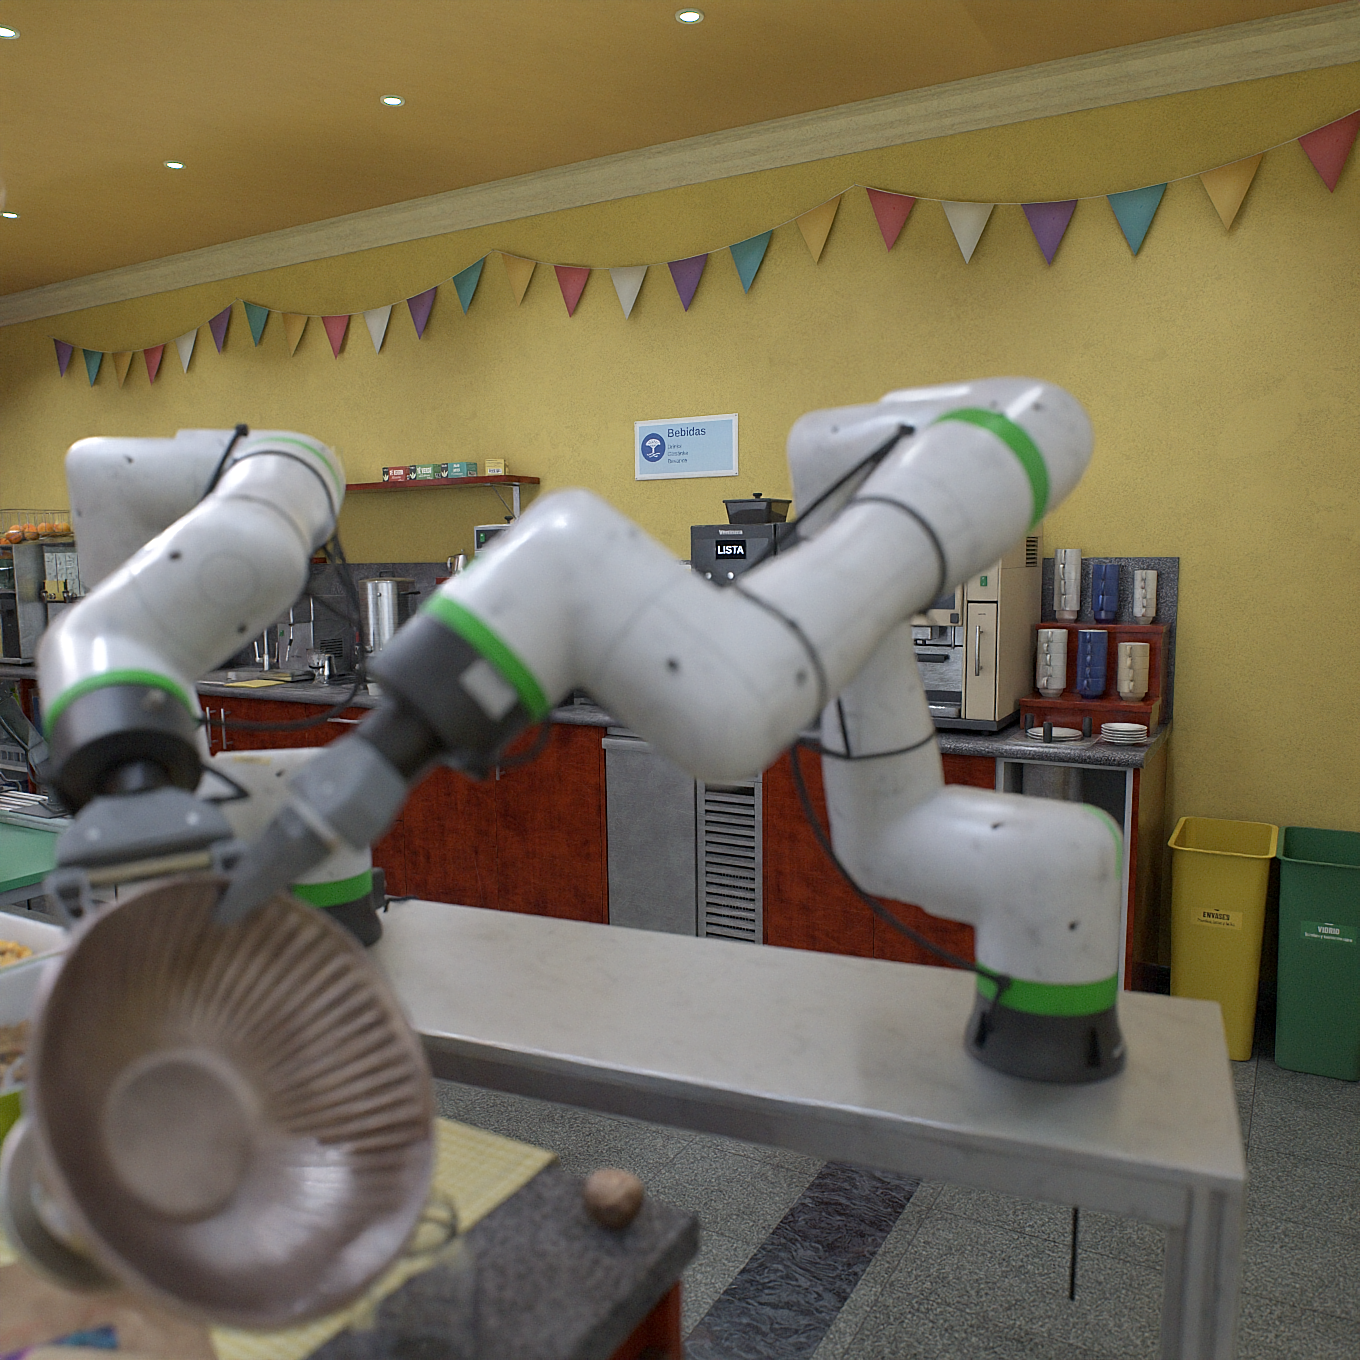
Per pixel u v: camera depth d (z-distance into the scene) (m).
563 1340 0.747
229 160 4.087
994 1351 1.976
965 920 1.117
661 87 3.511
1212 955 3.081
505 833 3.988
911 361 3.739
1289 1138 2.674
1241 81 3.167
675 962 1.364
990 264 3.577
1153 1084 1.032
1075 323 3.471
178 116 3.662
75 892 0.710
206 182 4.322
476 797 4.037
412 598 4.591
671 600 0.683
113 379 5.819
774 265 3.941
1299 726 3.287
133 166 4.122
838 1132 1.008
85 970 0.577
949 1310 2.088
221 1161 0.633
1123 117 3.335
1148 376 3.385
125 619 0.839
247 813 1.354
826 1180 2.538
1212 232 3.254
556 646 0.692
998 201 3.542
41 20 2.971
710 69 3.382
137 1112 0.610
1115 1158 0.913
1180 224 3.293
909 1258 2.248
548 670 0.693
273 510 0.894
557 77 3.425
